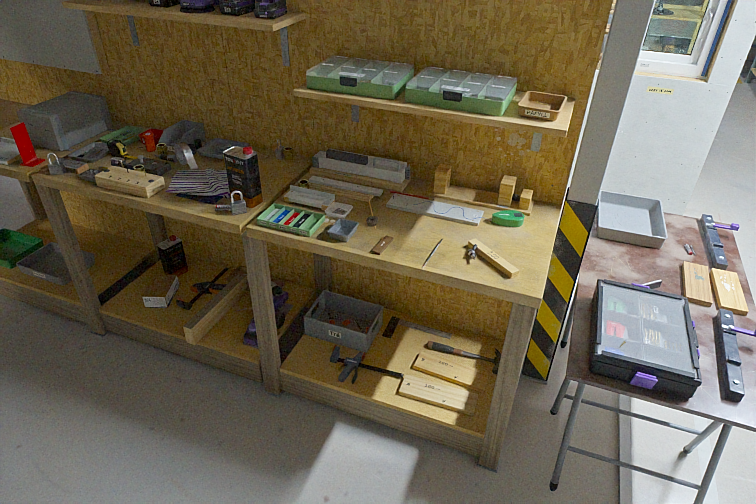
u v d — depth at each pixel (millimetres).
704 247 2198
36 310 2736
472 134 1929
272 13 1800
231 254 2758
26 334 2591
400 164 2013
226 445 2098
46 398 2274
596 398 2321
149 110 2445
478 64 1791
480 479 1995
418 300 2447
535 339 2269
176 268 2696
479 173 2000
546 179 1915
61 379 2362
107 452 2064
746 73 6500
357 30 1884
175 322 2445
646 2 1501
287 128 2215
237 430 2156
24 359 2456
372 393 2121
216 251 2789
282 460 2047
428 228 1795
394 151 2085
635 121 3395
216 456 2057
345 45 1930
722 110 3185
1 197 3698
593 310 1791
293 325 2674
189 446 2092
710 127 3256
